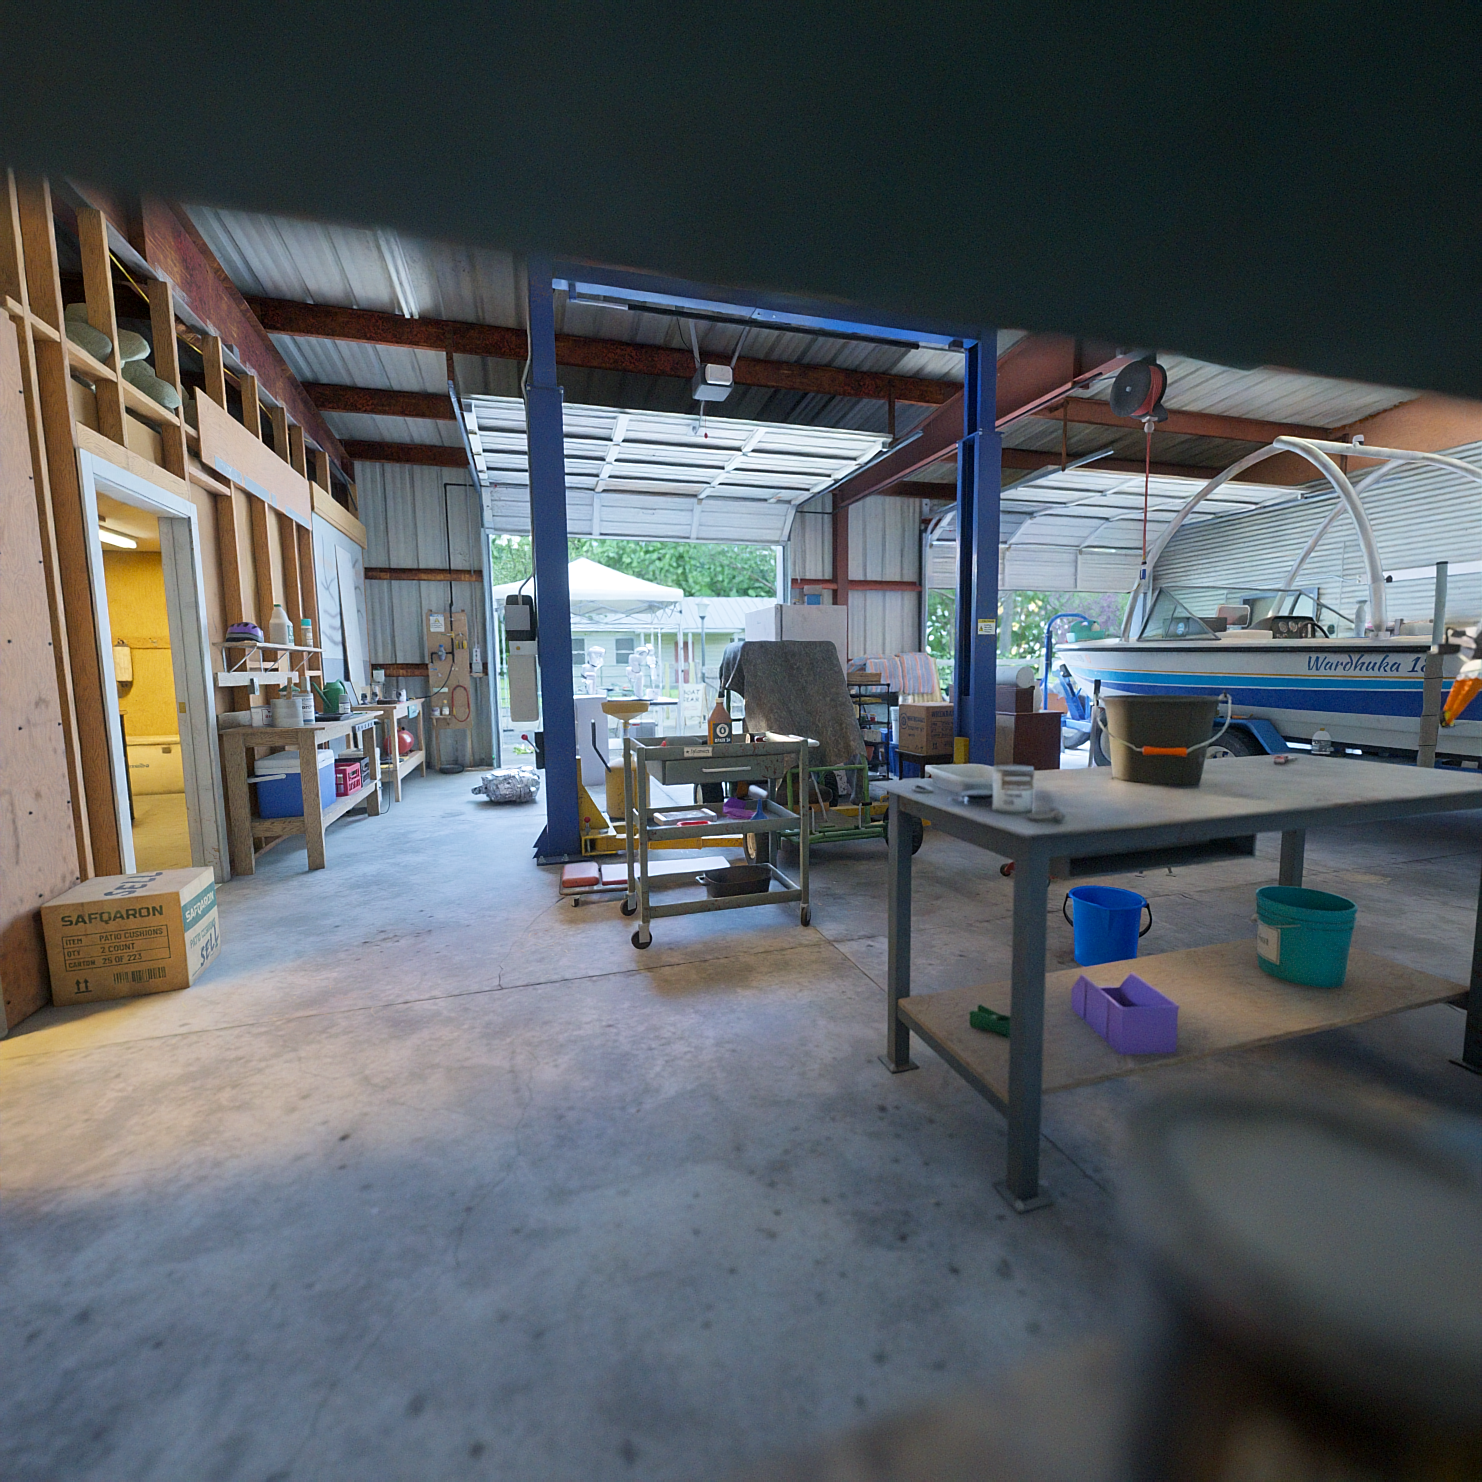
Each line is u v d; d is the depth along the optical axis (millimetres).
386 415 6817
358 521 7498
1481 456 7269
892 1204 1535
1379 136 145
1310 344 240
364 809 6048
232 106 133
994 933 3071
